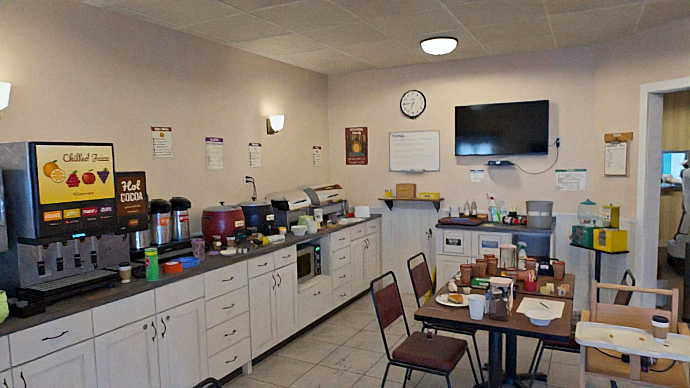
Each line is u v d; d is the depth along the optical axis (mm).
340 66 5107
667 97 7414
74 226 2246
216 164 3960
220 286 3082
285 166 4876
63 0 2769
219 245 3460
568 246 4522
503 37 3975
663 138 7488
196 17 3242
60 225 2185
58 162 2170
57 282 2298
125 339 2449
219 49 3964
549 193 4567
